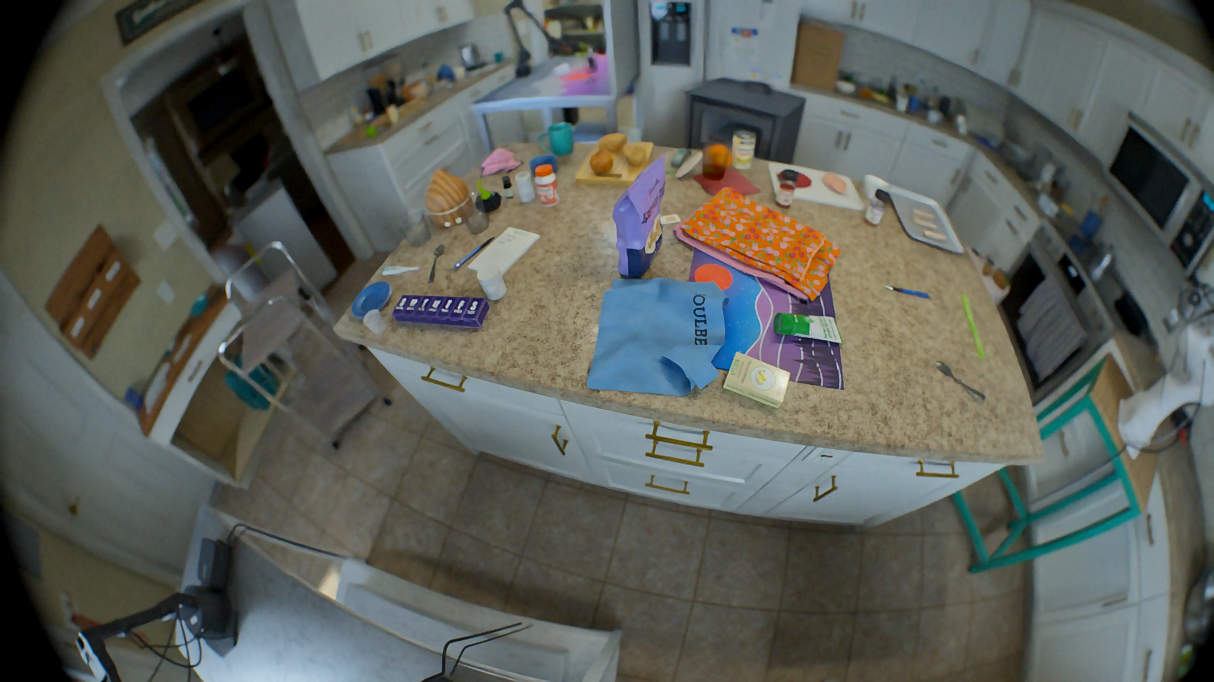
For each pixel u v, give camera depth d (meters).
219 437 1.225
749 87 1.544
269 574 0.417
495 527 1.269
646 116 2.126
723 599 1.076
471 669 0.382
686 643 0.984
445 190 0.851
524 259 0.820
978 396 0.519
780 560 1.142
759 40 1.558
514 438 1.079
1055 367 0.908
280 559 1.055
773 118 1.404
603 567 1.176
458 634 0.820
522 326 0.698
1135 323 0.563
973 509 1.099
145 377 0.744
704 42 1.662
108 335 0.506
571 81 1.879
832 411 0.556
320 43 1.166
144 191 0.603
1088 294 0.746
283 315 1.091
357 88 1.786
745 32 1.539
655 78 1.905
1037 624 0.559
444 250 0.867
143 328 0.729
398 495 1.331
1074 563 0.523
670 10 1.541
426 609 0.933
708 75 1.763
